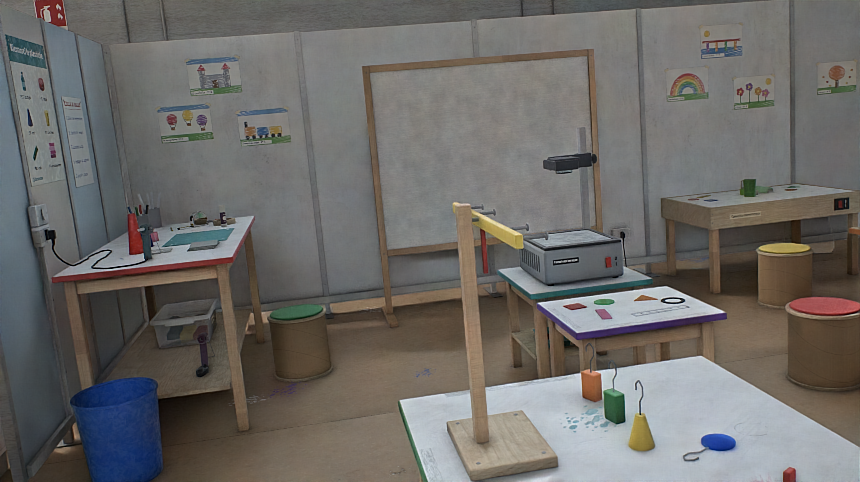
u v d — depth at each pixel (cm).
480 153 446.4
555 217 460.5
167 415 325.3
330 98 453.4
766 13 493.8
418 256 477.4
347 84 453.9
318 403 323.9
